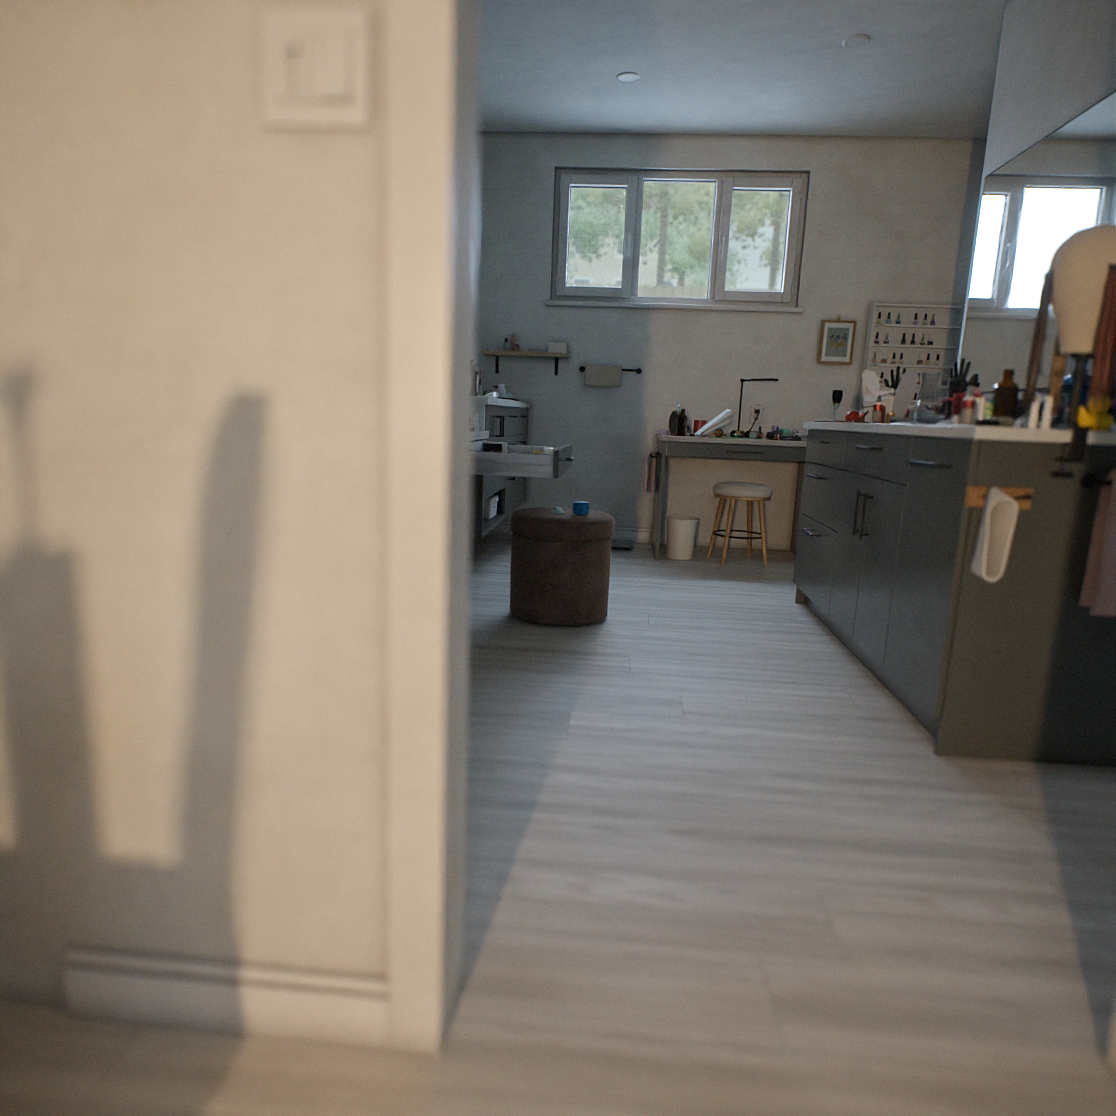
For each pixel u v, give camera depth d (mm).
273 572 919
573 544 2987
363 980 1006
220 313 867
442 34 782
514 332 5040
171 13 812
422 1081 973
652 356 4995
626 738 2036
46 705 978
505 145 4832
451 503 899
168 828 997
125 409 897
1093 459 1841
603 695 2342
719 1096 969
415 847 956
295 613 927
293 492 899
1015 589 1913
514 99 4319
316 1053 1008
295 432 885
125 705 969
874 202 4717
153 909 1022
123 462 909
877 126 4494
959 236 4712
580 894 1365
